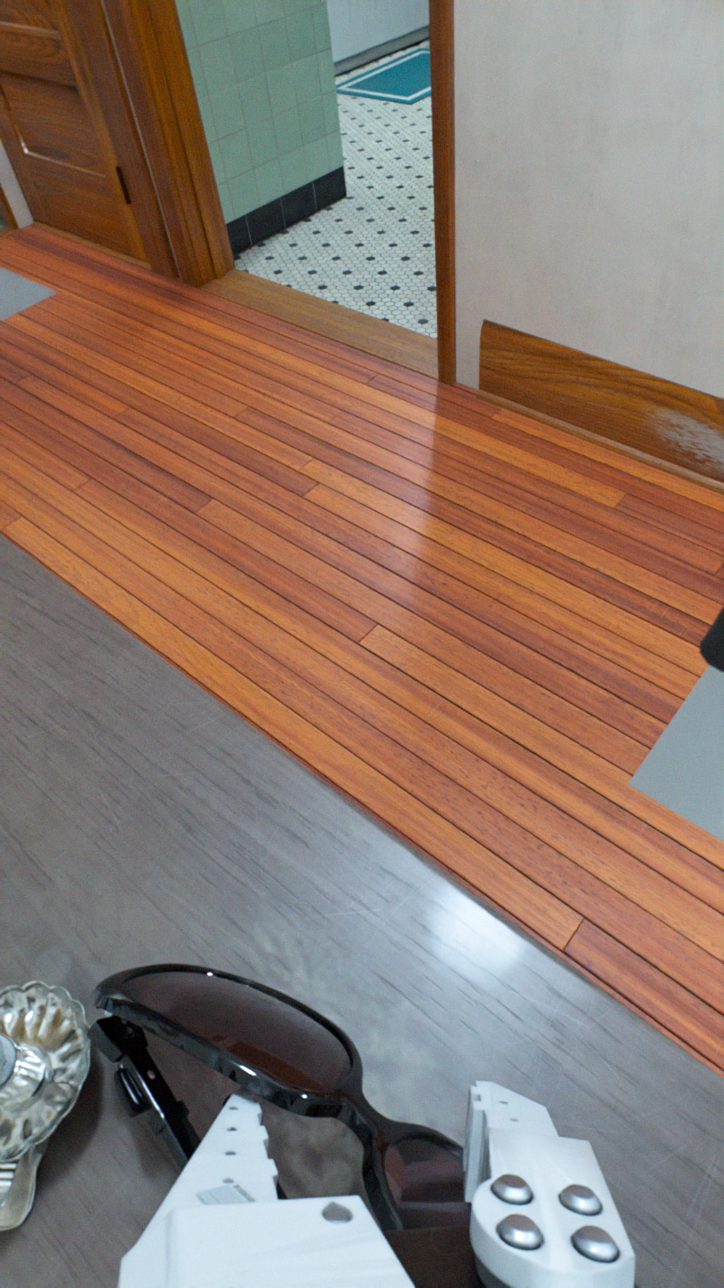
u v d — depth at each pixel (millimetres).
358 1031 210
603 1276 93
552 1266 93
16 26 2072
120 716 285
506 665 1279
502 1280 95
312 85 2317
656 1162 186
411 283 2181
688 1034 903
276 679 1291
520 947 221
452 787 1138
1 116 2393
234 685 1289
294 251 2375
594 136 1263
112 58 1875
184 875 243
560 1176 114
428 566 1440
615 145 1251
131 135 2006
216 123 2129
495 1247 97
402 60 3686
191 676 1311
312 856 244
